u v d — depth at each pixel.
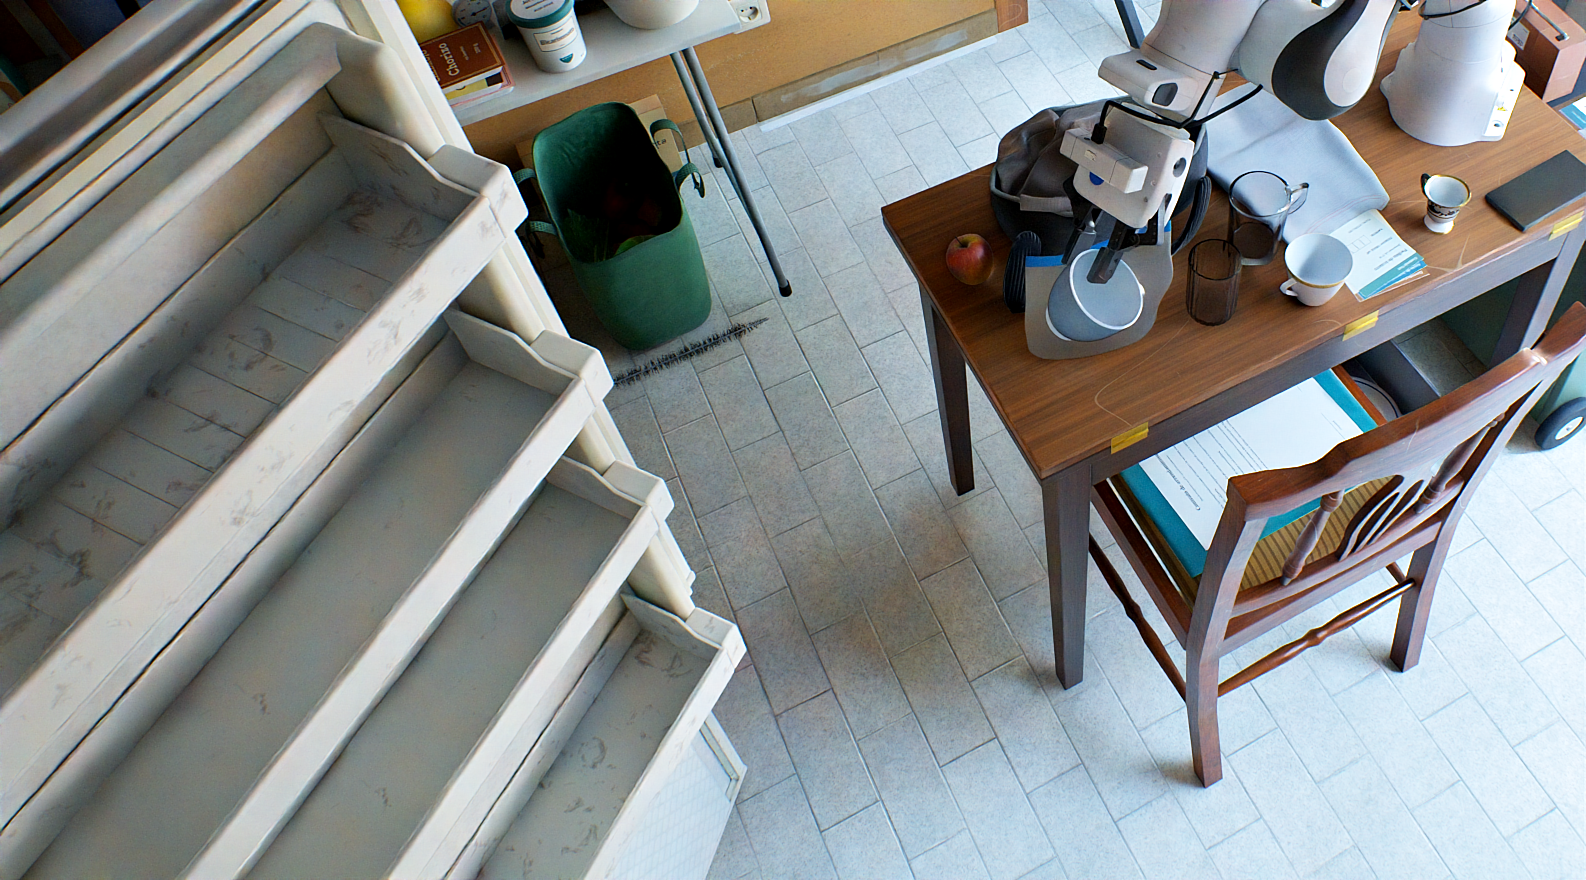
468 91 1.915
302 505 0.814
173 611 0.753
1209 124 1.848
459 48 1.952
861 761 2.044
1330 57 1.202
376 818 0.893
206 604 0.769
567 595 0.995
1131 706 2.088
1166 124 1.254
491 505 0.822
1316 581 1.659
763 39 2.818
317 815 0.894
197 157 0.653
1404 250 1.704
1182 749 2.043
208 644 0.779
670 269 2.426
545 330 0.890
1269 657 1.882
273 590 0.813
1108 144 1.263
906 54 3.033
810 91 2.968
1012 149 1.680
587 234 2.605
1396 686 2.097
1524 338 2.015
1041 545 2.272
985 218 1.761
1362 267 1.688
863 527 2.304
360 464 0.851
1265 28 1.254
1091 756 2.040
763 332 2.583
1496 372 1.343
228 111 0.674
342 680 0.739
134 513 0.647
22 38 2.099
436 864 1.075
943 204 1.780
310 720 0.725
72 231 0.623
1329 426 1.869
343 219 0.767
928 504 2.329
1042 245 1.666
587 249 2.565
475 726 0.932
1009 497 2.334
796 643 2.170
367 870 0.872
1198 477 1.822
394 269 0.745
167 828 0.725
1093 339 1.313
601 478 0.998
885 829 1.979
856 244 2.722
